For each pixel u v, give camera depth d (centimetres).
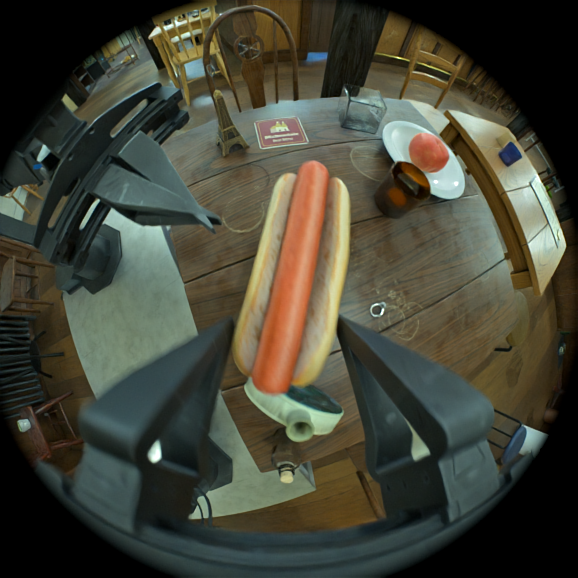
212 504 37.9
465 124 35.0
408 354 5.9
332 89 76.0
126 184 7.9
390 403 6.7
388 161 32.1
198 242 30.6
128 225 46.6
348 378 28.3
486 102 138.6
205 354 6.8
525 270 35.5
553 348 93.1
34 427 50.4
